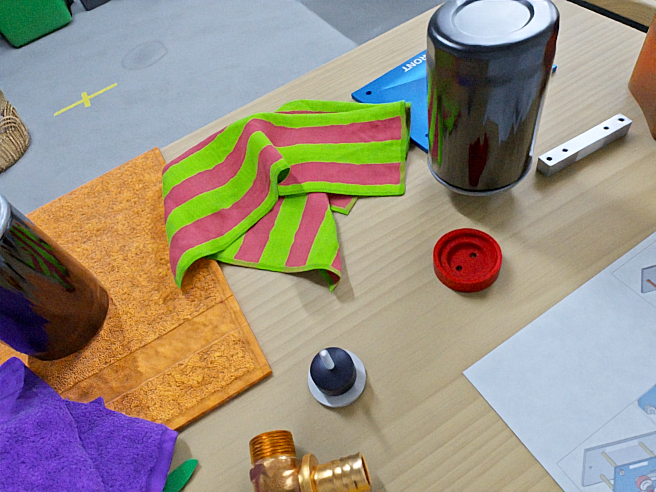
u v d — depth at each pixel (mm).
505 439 250
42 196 1729
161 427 281
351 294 324
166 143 1760
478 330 290
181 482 270
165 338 330
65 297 308
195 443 285
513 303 295
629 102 376
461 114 274
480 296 303
